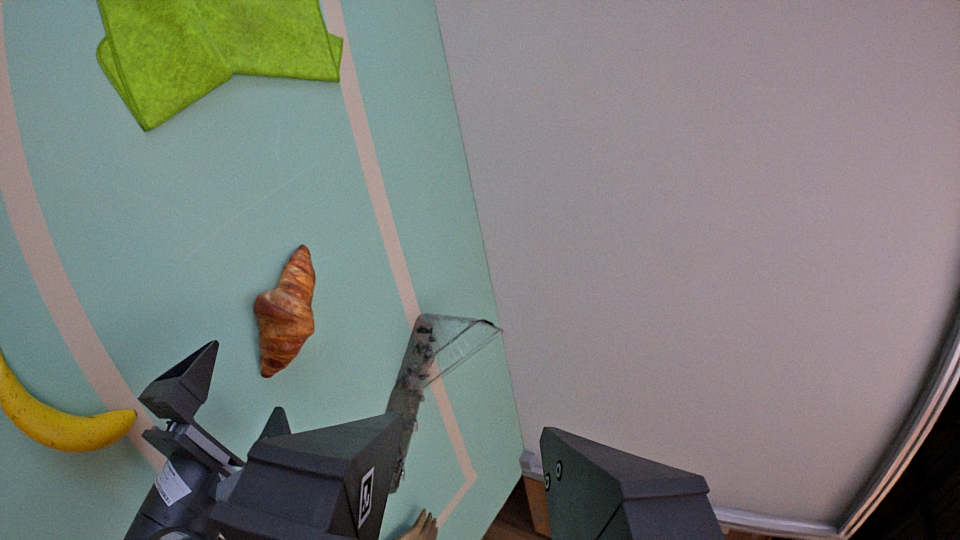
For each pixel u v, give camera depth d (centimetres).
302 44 39.2
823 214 42.4
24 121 16.3
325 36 41.7
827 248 43.8
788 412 57.4
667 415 73.1
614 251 63.9
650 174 54.7
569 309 74.5
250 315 38.7
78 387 22.4
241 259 37.4
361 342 53.2
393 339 58.7
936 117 26.5
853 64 31.5
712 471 73.0
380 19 49.4
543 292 75.9
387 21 50.6
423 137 60.5
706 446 71.1
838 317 46.2
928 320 36.2
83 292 23.2
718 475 72.6
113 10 20.5
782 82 38.4
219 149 33.7
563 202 64.8
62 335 21.3
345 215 49.2
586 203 62.7
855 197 38.6
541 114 59.4
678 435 73.9
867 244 39.7
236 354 37.3
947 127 25.8
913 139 30.0
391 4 50.6
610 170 57.9
